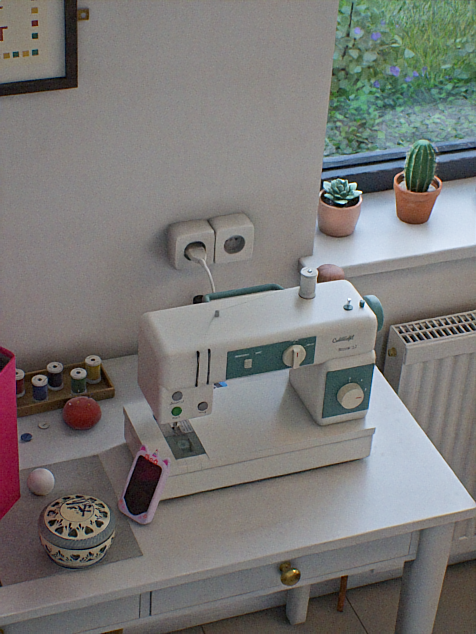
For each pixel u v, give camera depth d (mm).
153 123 2449
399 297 2863
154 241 2584
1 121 2349
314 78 2511
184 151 2501
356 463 2489
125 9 2315
